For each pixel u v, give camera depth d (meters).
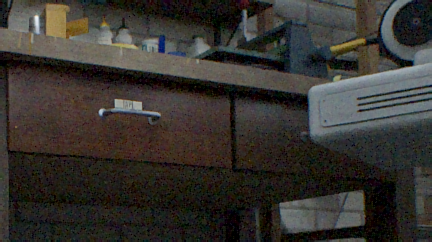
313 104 0.960
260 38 1.747
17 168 1.409
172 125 1.419
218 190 1.766
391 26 1.050
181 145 1.425
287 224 2.442
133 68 1.350
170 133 1.415
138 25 2.230
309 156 1.575
